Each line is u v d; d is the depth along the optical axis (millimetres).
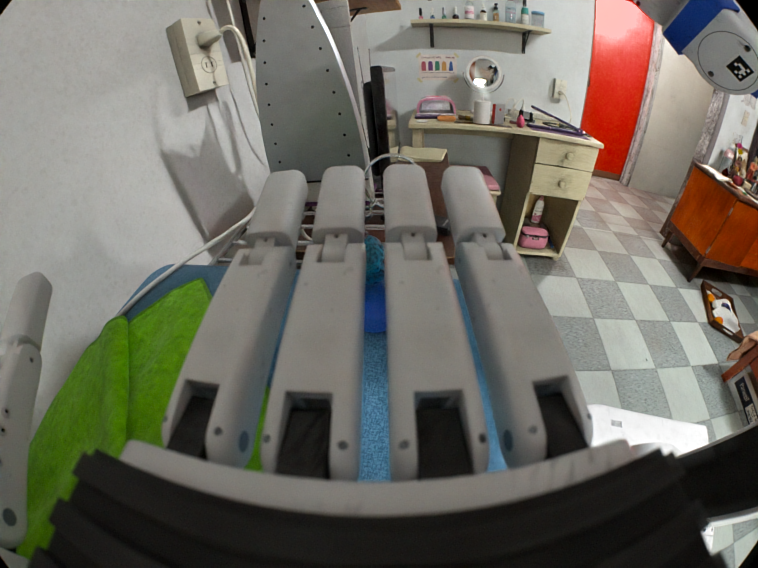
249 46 359
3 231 92
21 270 114
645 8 90
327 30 158
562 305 1152
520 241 1383
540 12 724
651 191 2056
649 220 1644
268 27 155
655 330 934
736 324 717
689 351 792
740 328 700
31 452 73
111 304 221
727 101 531
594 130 1973
